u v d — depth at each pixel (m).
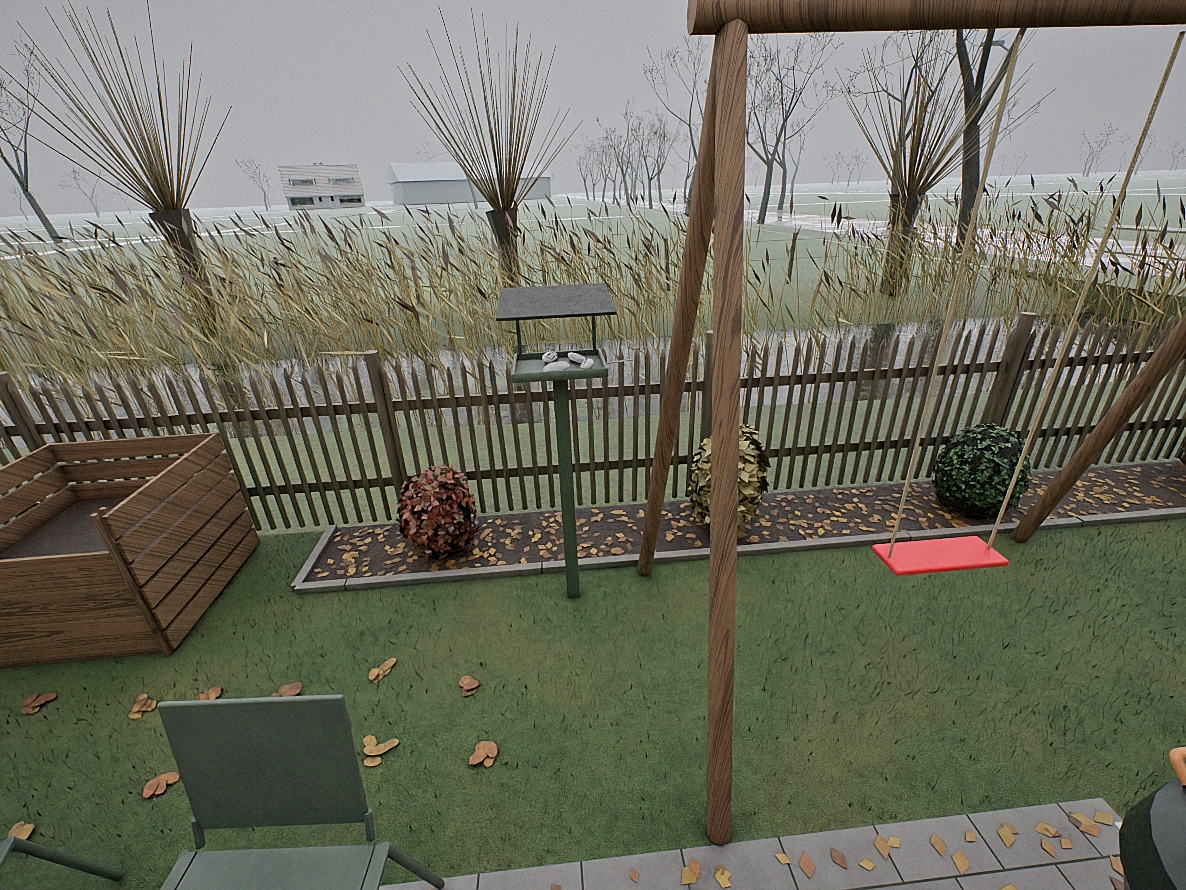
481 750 1.863
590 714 1.990
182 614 2.392
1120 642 2.203
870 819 1.629
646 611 2.464
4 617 2.187
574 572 2.496
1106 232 1.537
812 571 2.675
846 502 3.214
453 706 2.043
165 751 1.918
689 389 3.021
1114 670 2.081
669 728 1.927
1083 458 2.417
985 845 1.554
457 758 1.854
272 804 1.209
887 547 2.057
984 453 2.870
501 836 1.623
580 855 1.569
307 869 1.194
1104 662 2.116
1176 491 3.190
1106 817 1.606
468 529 2.816
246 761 1.172
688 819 1.648
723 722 1.506
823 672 2.122
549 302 1.939
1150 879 0.825
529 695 2.075
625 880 1.508
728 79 1.235
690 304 1.682
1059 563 2.661
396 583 2.683
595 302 1.927
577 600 2.547
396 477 3.063
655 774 1.778
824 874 1.504
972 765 1.766
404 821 1.673
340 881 1.171
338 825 1.669
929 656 2.174
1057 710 1.935
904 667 2.130
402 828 1.654
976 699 1.988
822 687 2.059
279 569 2.847
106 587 2.167
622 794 1.723
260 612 2.553
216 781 1.187
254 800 1.205
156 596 2.248
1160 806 0.883
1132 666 2.094
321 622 2.477
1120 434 3.394
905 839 1.576
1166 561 2.645
